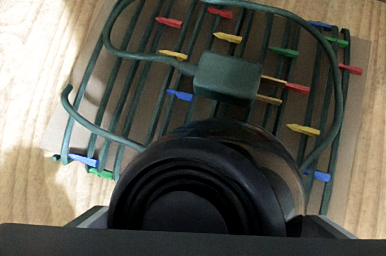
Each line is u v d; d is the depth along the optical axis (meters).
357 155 0.231
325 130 0.216
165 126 0.207
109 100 0.227
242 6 0.224
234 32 0.230
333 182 0.206
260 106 0.223
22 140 0.242
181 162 0.104
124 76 0.232
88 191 0.230
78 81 0.232
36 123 0.246
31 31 0.269
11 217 0.226
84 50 0.239
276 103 0.194
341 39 0.236
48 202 0.228
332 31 0.234
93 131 0.197
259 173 0.100
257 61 0.232
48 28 0.269
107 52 0.238
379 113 0.240
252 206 0.096
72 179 0.233
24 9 0.276
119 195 0.108
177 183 0.106
